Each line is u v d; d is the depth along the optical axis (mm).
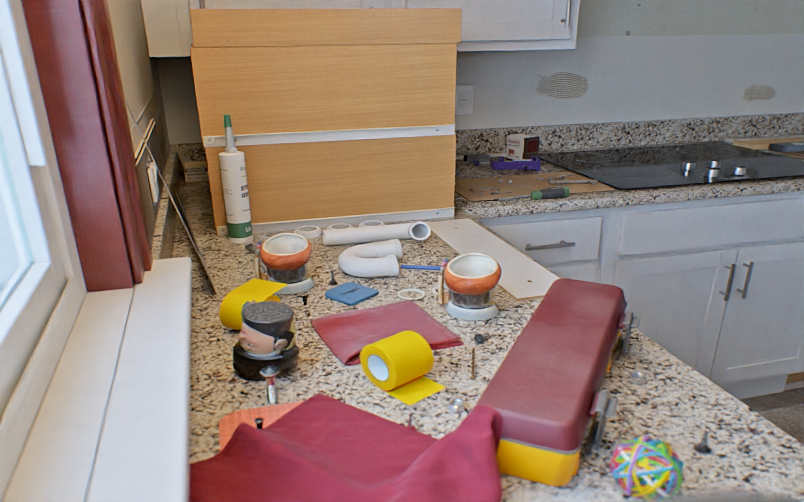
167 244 1201
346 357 874
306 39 1301
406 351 797
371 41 1335
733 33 2345
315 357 894
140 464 510
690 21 2283
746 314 2018
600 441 679
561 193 1680
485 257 1023
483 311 995
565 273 1770
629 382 825
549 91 2247
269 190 1403
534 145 2111
